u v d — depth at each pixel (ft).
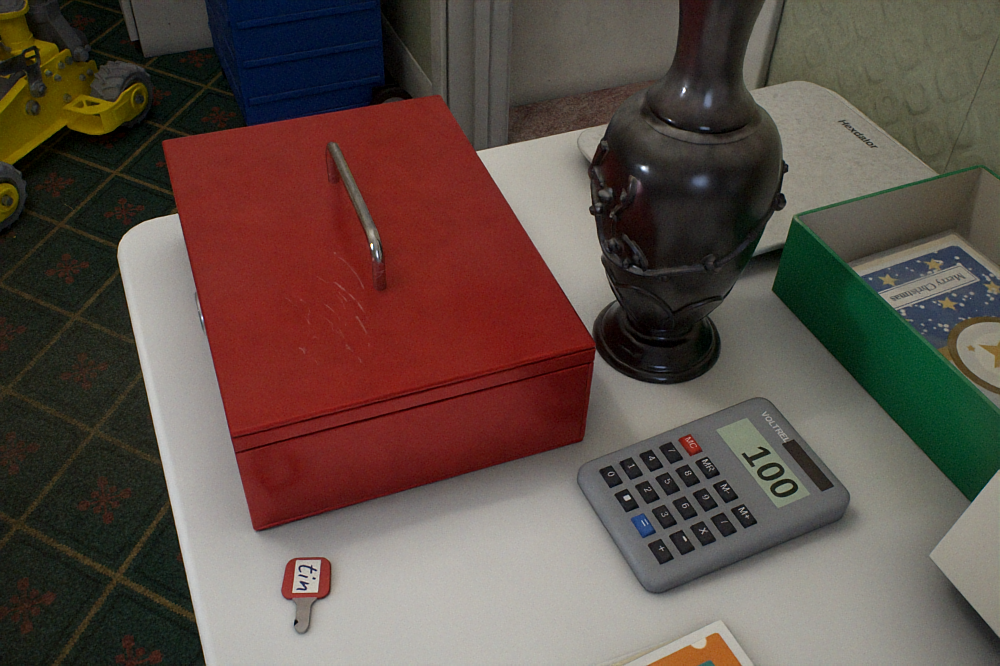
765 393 1.886
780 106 2.527
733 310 2.053
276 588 1.557
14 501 4.597
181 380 1.870
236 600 1.539
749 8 1.445
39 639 4.105
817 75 2.980
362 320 1.639
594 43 7.108
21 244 5.933
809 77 3.016
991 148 2.443
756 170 1.574
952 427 1.705
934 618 1.550
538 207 2.290
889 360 1.810
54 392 5.089
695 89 1.544
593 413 1.838
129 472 4.735
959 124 2.519
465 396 1.588
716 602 1.560
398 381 1.542
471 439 1.666
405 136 2.037
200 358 1.913
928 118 2.611
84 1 8.207
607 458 1.717
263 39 6.197
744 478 1.681
